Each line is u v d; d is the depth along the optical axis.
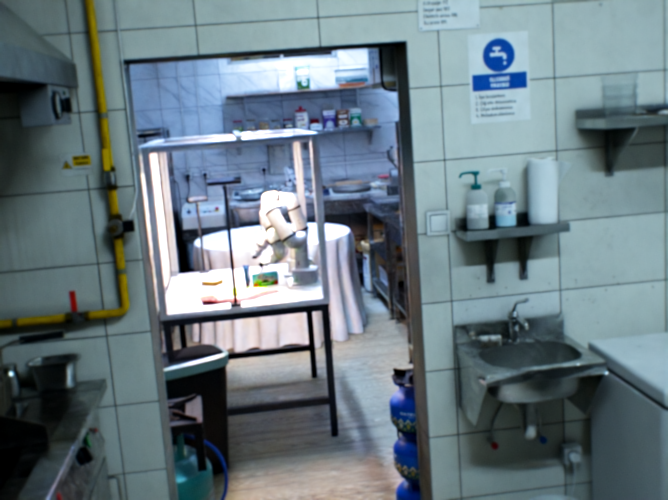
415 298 2.981
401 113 2.927
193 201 5.019
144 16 2.631
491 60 2.781
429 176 2.822
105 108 2.621
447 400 2.961
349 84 8.016
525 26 2.778
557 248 2.917
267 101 8.224
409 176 2.888
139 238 2.741
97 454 2.546
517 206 2.875
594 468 2.922
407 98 2.803
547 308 2.949
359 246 8.328
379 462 3.995
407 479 3.299
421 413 3.066
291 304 4.190
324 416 4.639
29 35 2.276
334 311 6.052
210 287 4.670
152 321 2.844
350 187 8.073
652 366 2.569
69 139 2.664
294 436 4.388
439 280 2.885
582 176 2.886
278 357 5.808
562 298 2.950
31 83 2.102
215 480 3.931
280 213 4.459
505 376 2.585
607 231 2.929
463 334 2.911
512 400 2.655
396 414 3.254
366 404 4.776
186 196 8.279
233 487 3.844
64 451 2.167
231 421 4.668
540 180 2.743
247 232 6.668
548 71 2.812
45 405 2.548
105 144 2.633
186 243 7.658
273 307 4.180
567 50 2.808
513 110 2.818
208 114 8.176
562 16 2.787
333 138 8.358
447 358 2.935
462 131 2.810
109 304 2.764
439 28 2.742
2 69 1.737
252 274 4.563
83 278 2.741
